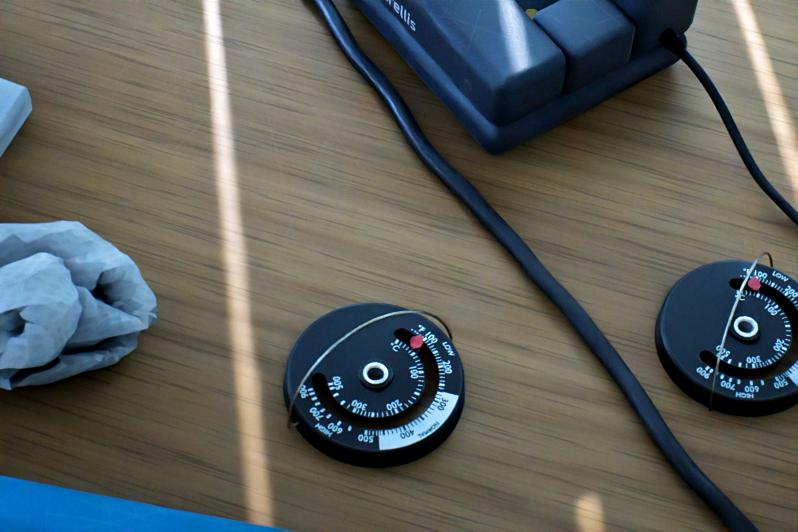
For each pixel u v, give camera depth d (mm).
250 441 658
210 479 646
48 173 727
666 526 650
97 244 676
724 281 713
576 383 687
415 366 675
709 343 693
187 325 688
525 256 715
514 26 739
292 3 799
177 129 748
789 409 687
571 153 759
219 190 730
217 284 701
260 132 751
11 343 624
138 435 655
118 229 713
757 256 733
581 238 731
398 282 710
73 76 761
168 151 740
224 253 711
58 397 662
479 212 728
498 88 721
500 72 723
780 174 761
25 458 644
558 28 740
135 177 730
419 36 754
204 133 748
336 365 672
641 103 780
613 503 655
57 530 613
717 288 710
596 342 692
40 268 643
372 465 655
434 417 662
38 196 720
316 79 772
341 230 723
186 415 662
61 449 648
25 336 624
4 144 724
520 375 687
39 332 624
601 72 752
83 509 619
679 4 756
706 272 715
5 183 722
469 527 643
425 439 656
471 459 662
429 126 761
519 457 664
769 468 670
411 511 646
